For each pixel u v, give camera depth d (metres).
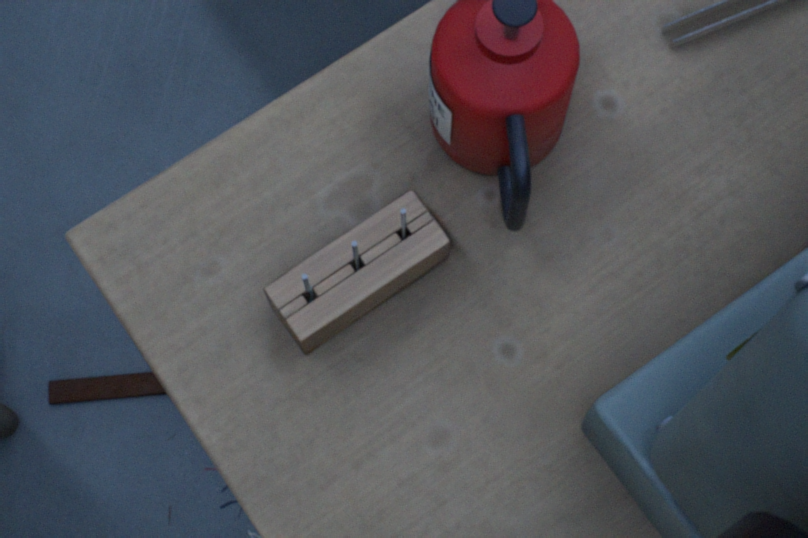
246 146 0.598
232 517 1.334
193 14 1.522
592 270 0.577
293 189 0.591
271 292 0.549
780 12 0.618
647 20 0.617
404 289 0.575
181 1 1.528
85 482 1.347
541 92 0.525
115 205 0.590
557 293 0.574
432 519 0.543
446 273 0.578
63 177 1.457
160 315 0.573
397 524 0.542
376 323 0.571
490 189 0.590
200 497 1.341
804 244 0.580
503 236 0.583
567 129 0.599
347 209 0.588
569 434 0.554
